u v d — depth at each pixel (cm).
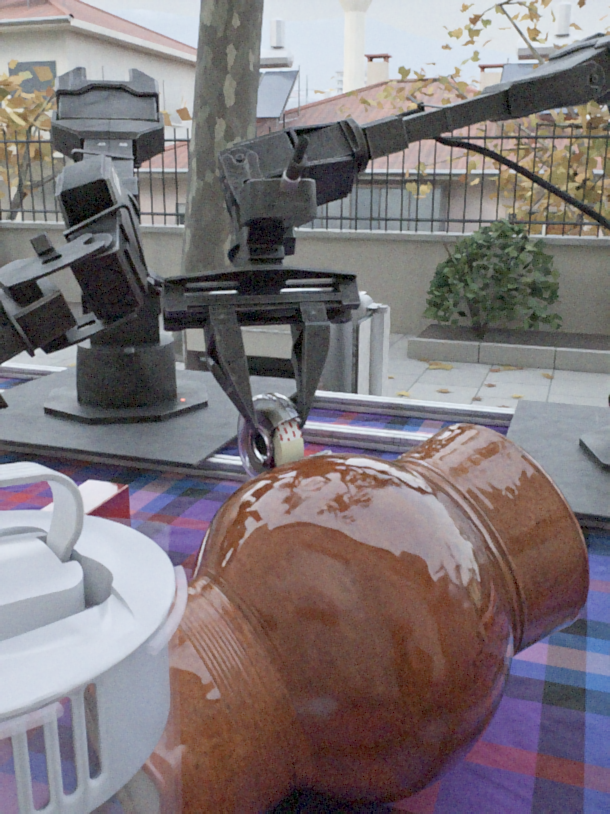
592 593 64.0
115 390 100.9
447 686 35.1
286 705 35.0
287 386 116.1
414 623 34.7
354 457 41.4
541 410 104.9
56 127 73.0
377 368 237.7
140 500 81.8
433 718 35.0
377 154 67.1
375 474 39.4
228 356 58.6
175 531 74.7
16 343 50.7
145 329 104.1
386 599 34.6
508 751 46.3
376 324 232.9
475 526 40.1
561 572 41.6
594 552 71.0
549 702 50.6
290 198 54.0
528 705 50.3
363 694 34.2
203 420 99.6
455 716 35.7
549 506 41.8
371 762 35.3
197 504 80.9
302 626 34.8
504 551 40.3
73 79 77.9
